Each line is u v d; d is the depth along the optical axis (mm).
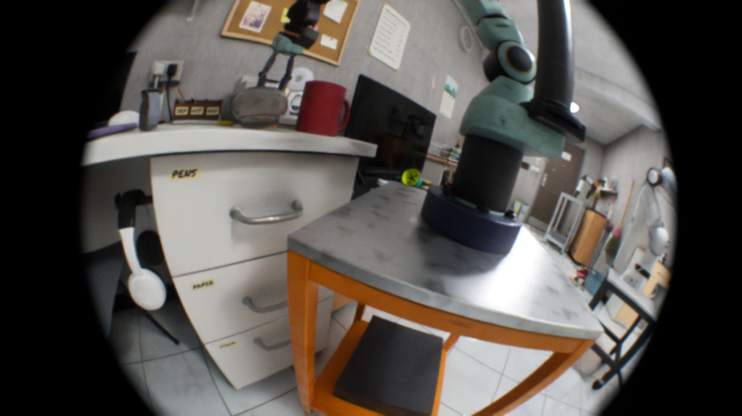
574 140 143
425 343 543
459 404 509
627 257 1021
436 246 238
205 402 287
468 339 851
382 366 445
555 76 130
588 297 1301
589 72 994
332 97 317
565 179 3066
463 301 151
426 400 356
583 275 1811
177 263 205
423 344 538
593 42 587
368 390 370
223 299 288
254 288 338
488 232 242
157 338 366
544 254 297
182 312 543
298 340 240
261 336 388
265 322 386
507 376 619
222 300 286
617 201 1561
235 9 346
